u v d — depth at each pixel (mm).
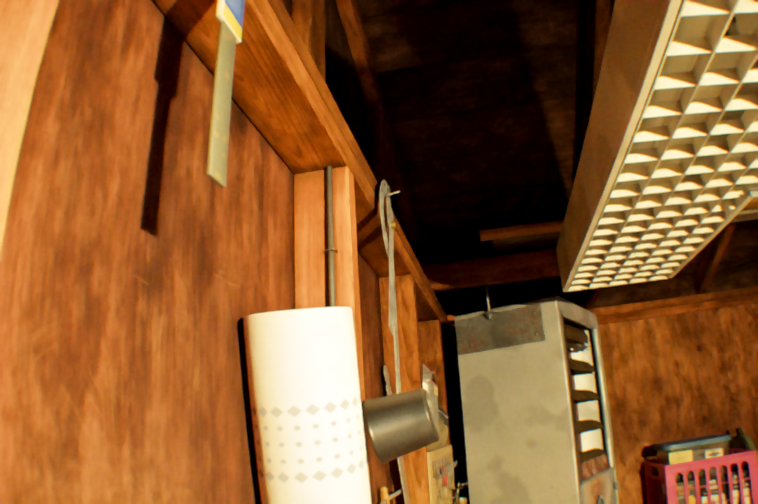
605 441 1941
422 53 1511
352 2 1317
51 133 339
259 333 559
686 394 2175
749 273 2344
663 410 2179
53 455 304
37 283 315
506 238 1899
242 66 588
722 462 1779
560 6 1371
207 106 581
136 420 397
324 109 725
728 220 1010
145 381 417
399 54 1515
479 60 1525
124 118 427
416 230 2044
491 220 2096
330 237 790
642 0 512
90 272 369
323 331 558
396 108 1673
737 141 698
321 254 795
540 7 1378
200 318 519
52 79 341
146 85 463
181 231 503
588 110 1581
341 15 1320
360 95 1480
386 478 1222
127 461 376
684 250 1194
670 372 2218
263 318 557
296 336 548
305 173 840
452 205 2032
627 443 2174
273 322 552
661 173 808
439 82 1592
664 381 2213
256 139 714
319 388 546
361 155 940
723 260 2294
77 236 359
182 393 468
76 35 367
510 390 1742
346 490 542
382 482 1178
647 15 508
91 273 370
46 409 306
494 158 1837
